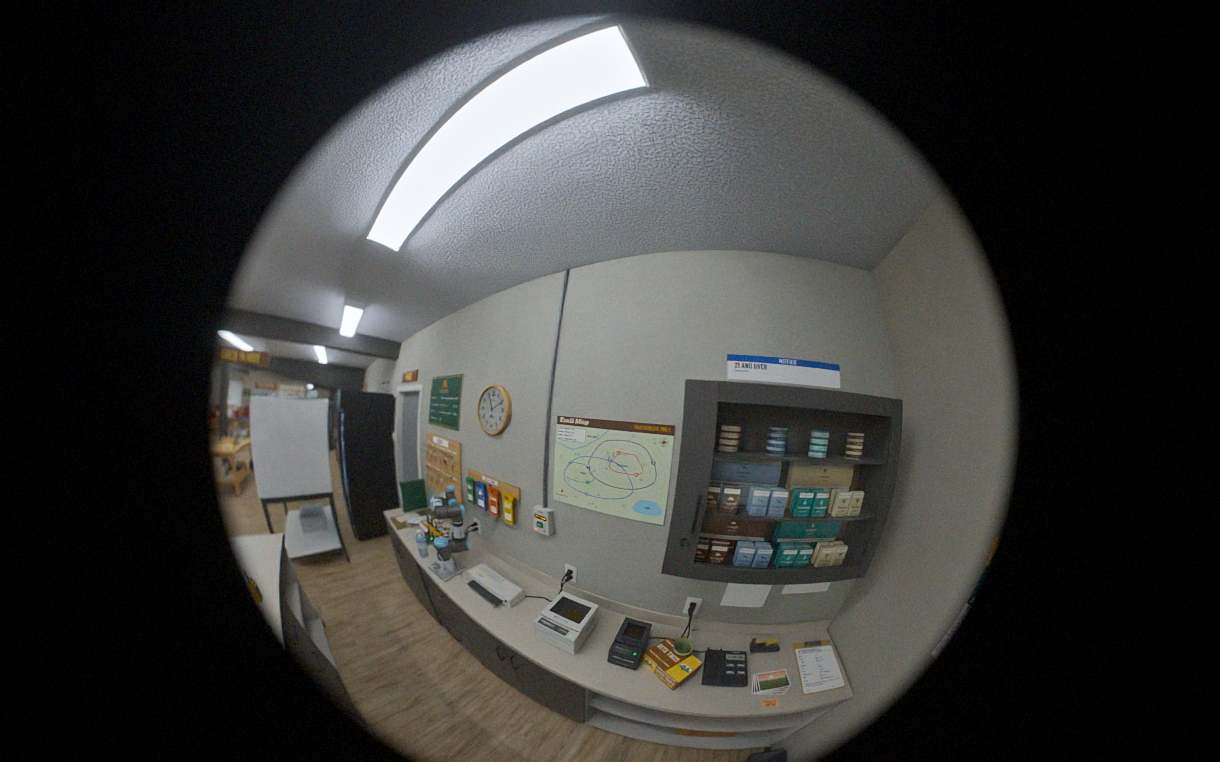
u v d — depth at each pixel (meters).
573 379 1.010
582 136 0.305
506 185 0.463
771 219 0.503
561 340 1.046
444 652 0.723
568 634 0.603
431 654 0.644
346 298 0.803
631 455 0.890
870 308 0.498
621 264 0.945
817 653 0.332
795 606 0.563
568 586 0.975
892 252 0.279
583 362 0.994
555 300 1.078
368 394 1.675
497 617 0.696
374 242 0.481
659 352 0.869
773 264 0.682
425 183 0.302
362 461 1.593
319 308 0.717
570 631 0.621
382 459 1.867
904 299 0.312
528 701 0.564
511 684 0.609
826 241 0.472
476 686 0.552
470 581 0.857
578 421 0.984
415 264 0.782
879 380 0.501
